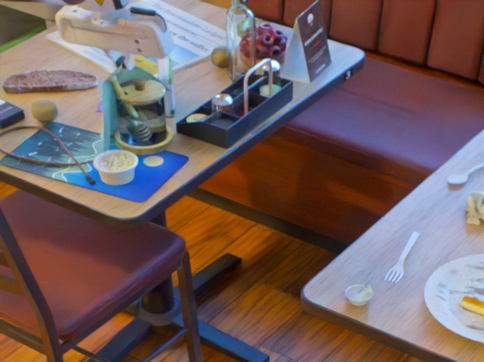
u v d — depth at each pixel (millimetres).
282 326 2727
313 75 2202
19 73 2227
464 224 1864
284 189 2804
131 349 2634
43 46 2308
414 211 1890
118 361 2636
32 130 2073
